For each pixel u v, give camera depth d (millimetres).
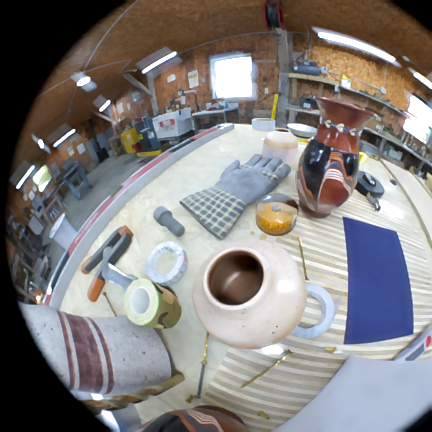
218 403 61
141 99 2409
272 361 102
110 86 1205
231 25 767
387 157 1699
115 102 2348
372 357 84
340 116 113
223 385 79
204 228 219
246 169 290
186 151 412
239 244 113
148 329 97
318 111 1756
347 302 140
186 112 2425
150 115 2862
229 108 2158
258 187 254
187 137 3080
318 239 206
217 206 220
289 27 810
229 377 87
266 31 1011
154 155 2963
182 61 1619
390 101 1278
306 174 178
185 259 174
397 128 1569
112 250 154
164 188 294
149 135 2652
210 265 92
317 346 110
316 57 1273
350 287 153
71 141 1833
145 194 282
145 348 71
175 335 113
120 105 2496
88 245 165
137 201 266
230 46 1370
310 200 197
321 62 1323
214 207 219
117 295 128
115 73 821
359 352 94
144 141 2883
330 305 130
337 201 178
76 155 2426
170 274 152
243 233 214
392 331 99
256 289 146
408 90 869
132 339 67
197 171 338
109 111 2618
